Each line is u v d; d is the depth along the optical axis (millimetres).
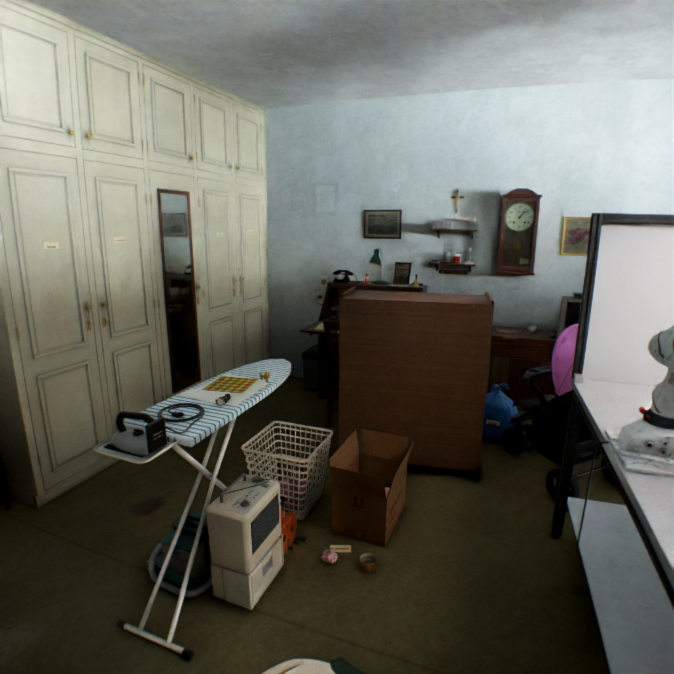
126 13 2352
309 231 4532
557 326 3881
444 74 3353
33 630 1726
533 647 1691
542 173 3666
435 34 2648
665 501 1157
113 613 1835
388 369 2847
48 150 2380
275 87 3713
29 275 2353
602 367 2132
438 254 4121
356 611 1880
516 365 3654
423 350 2768
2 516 2447
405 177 4077
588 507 2212
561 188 3638
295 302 4763
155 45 2801
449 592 1982
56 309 2525
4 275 2228
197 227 3642
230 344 4243
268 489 1940
